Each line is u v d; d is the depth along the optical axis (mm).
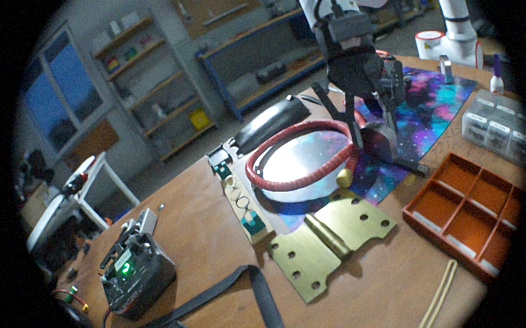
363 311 165
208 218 383
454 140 258
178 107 2704
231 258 291
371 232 226
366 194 276
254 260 274
